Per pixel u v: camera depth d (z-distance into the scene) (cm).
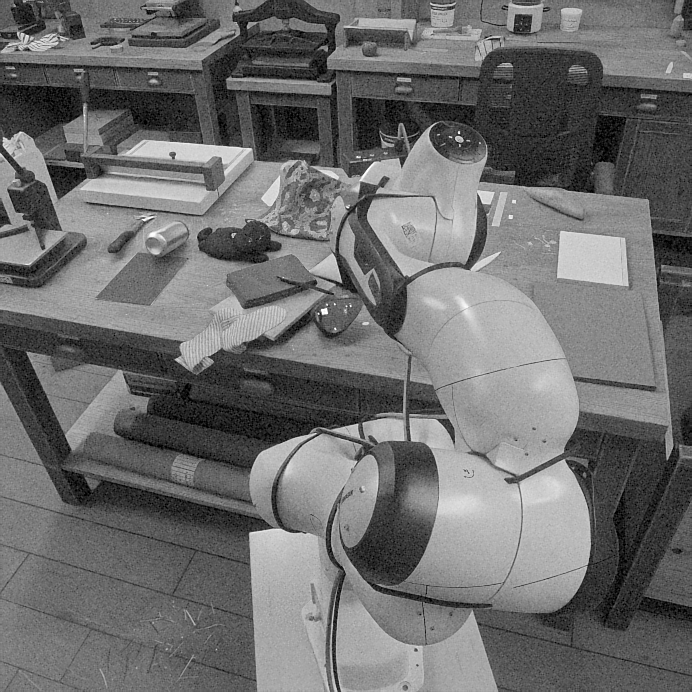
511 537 44.8
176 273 164.6
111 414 222.1
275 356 138.7
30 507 219.7
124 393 229.8
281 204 182.6
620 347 134.2
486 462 48.3
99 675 175.6
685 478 136.6
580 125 279.1
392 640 90.7
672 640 175.9
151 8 328.0
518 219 177.8
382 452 46.7
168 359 156.1
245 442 198.2
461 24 322.8
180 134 349.6
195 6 351.1
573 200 175.1
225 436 200.5
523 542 45.0
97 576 198.8
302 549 111.2
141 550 205.4
